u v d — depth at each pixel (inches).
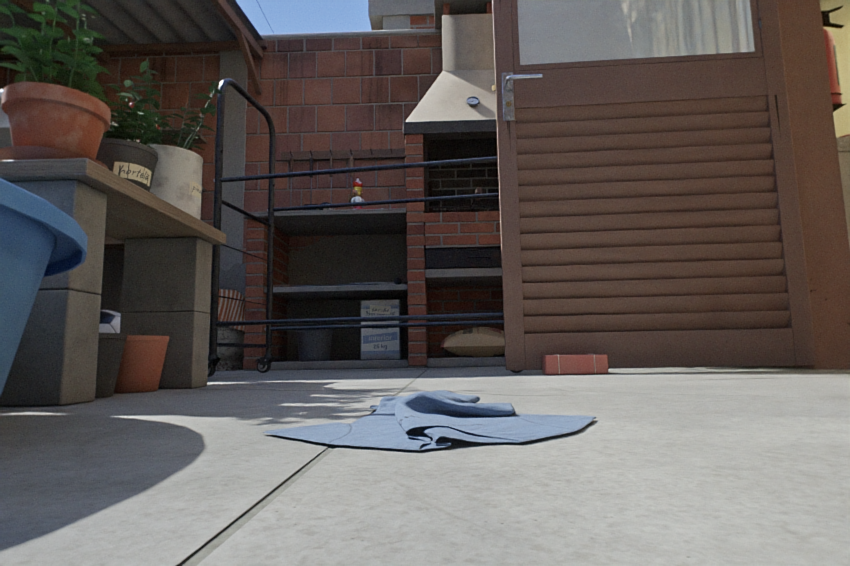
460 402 25.91
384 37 153.84
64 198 37.28
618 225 74.96
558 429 19.50
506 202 75.91
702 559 7.59
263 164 149.93
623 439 18.16
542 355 72.87
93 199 39.22
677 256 73.81
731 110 75.90
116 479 13.45
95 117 40.90
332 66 153.23
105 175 38.72
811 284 72.86
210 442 19.14
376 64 152.82
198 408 32.52
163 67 154.41
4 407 35.59
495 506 10.37
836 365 71.41
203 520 9.87
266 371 103.22
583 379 57.74
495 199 142.72
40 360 35.87
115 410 32.00
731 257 73.40
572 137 76.62
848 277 72.85
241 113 151.88
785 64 76.95
